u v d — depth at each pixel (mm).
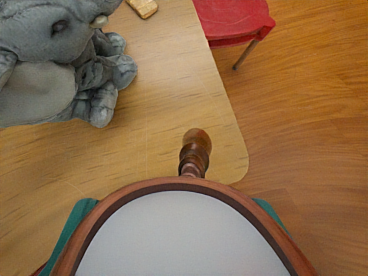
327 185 858
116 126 312
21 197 283
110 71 301
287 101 992
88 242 86
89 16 193
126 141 301
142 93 334
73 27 195
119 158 291
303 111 968
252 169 872
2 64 172
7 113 206
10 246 269
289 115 962
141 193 106
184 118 312
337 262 799
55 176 287
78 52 213
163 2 423
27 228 271
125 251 78
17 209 279
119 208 99
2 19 167
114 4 195
